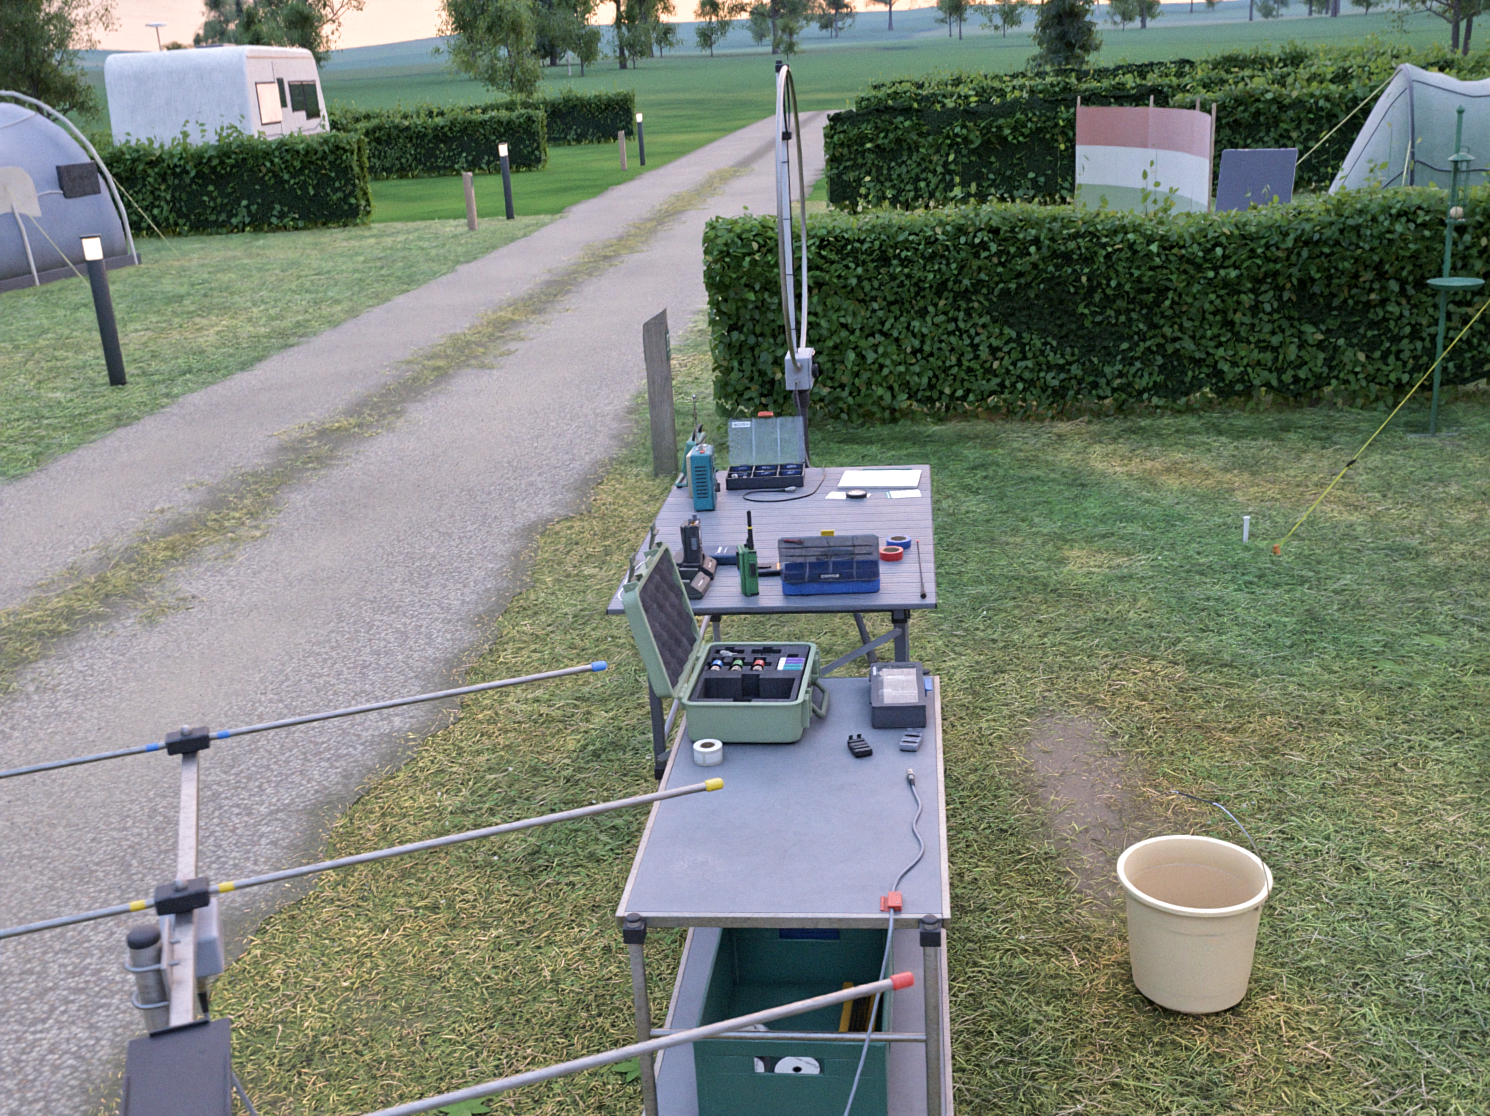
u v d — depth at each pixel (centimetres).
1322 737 397.6
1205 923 277.5
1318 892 326.1
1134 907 286.8
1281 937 311.6
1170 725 409.0
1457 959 297.6
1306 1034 279.8
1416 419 694.9
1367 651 447.8
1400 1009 285.6
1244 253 699.8
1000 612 497.7
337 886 354.7
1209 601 497.5
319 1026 302.1
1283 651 454.8
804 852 238.2
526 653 489.6
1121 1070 274.4
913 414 743.7
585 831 373.2
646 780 397.9
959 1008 295.1
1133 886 285.4
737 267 718.5
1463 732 396.0
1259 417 722.0
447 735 430.9
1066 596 508.7
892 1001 259.6
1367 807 359.1
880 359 724.2
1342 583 505.7
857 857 235.7
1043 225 704.3
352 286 1394.2
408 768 413.6
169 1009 119.4
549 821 136.3
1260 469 642.6
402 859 365.2
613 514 638.7
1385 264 690.0
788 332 433.5
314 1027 301.4
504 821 380.7
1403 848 342.3
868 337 731.3
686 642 293.9
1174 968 283.8
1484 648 444.0
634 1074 281.0
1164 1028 285.3
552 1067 101.9
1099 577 524.2
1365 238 686.1
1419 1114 257.6
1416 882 328.0
